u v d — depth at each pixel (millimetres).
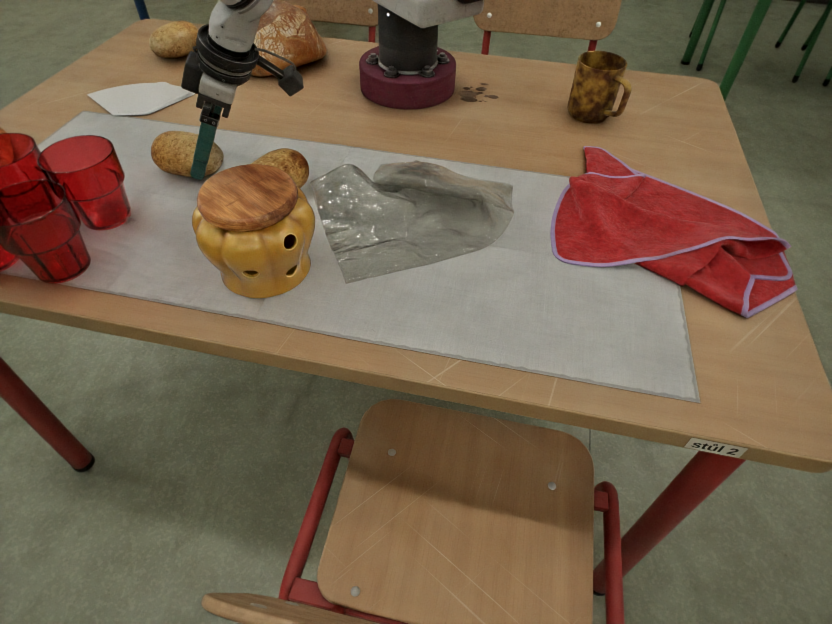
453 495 718
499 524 692
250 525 1057
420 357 550
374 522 692
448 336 569
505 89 960
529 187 755
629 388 528
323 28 2782
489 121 881
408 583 643
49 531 1043
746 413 511
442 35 2745
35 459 1144
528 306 600
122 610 953
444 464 747
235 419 1217
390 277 628
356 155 803
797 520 1082
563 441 775
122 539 1035
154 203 716
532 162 800
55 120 860
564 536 684
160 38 977
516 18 1267
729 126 883
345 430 806
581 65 830
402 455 756
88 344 1356
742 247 649
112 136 828
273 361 560
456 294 611
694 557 1030
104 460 1145
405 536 680
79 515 1065
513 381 532
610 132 864
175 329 570
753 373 543
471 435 779
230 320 580
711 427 500
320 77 980
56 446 1042
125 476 1121
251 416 1223
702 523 1075
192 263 638
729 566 1020
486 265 645
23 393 929
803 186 1882
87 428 1196
